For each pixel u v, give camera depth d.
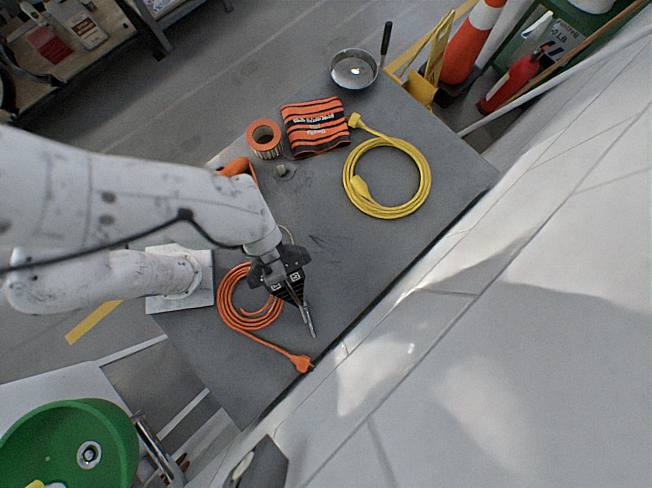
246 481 0.247
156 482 0.504
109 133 1.677
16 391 0.657
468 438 0.157
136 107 1.716
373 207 0.614
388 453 0.197
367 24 1.857
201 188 0.214
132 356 1.402
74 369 0.829
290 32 1.841
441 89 1.615
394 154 0.656
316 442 0.296
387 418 0.233
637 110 0.348
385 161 0.652
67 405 0.456
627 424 0.106
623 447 0.102
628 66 0.570
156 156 1.644
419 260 0.626
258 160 0.652
